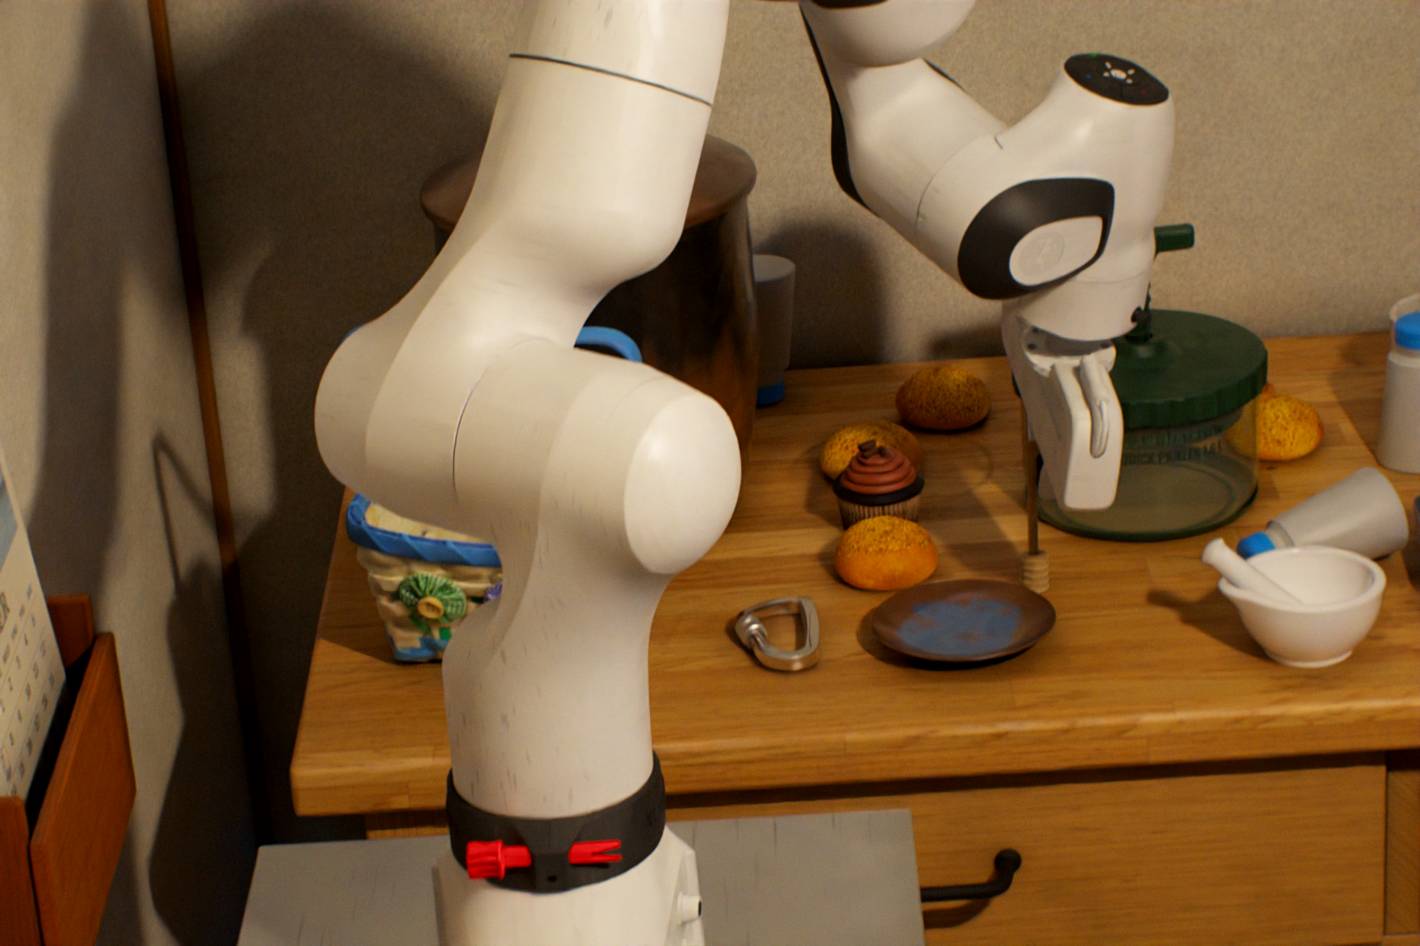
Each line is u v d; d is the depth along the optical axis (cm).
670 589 256.4
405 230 289.1
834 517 265.6
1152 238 235.7
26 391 224.0
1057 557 256.5
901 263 289.9
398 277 290.7
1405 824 241.4
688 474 182.3
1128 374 256.6
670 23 186.0
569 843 193.4
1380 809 239.3
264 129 285.8
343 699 244.4
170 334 281.3
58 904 194.4
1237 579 237.9
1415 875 242.9
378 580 242.9
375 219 288.8
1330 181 286.9
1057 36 282.2
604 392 183.8
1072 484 237.0
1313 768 238.1
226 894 291.5
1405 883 243.2
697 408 183.8
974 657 239.0
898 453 261.3
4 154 221.9
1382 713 233.3
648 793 197.0
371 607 257.4
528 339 190.2
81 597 214.4
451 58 283.3
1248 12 281.3
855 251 289.5
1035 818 239.7
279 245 289.7
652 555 183.5
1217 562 237.8
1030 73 283.4
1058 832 240.2
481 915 195.3
